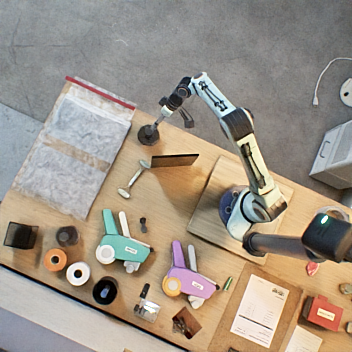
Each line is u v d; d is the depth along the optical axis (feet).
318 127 7.549
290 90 7.623
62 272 4.049
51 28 7.422
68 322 3.297
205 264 4.182
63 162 4.048
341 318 4.210
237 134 2.673
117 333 3.622
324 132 7.543
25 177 3.992
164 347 3.877
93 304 4.024
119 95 7.323
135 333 3.896
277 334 4.115
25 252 4.050
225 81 7.542
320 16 7.934
